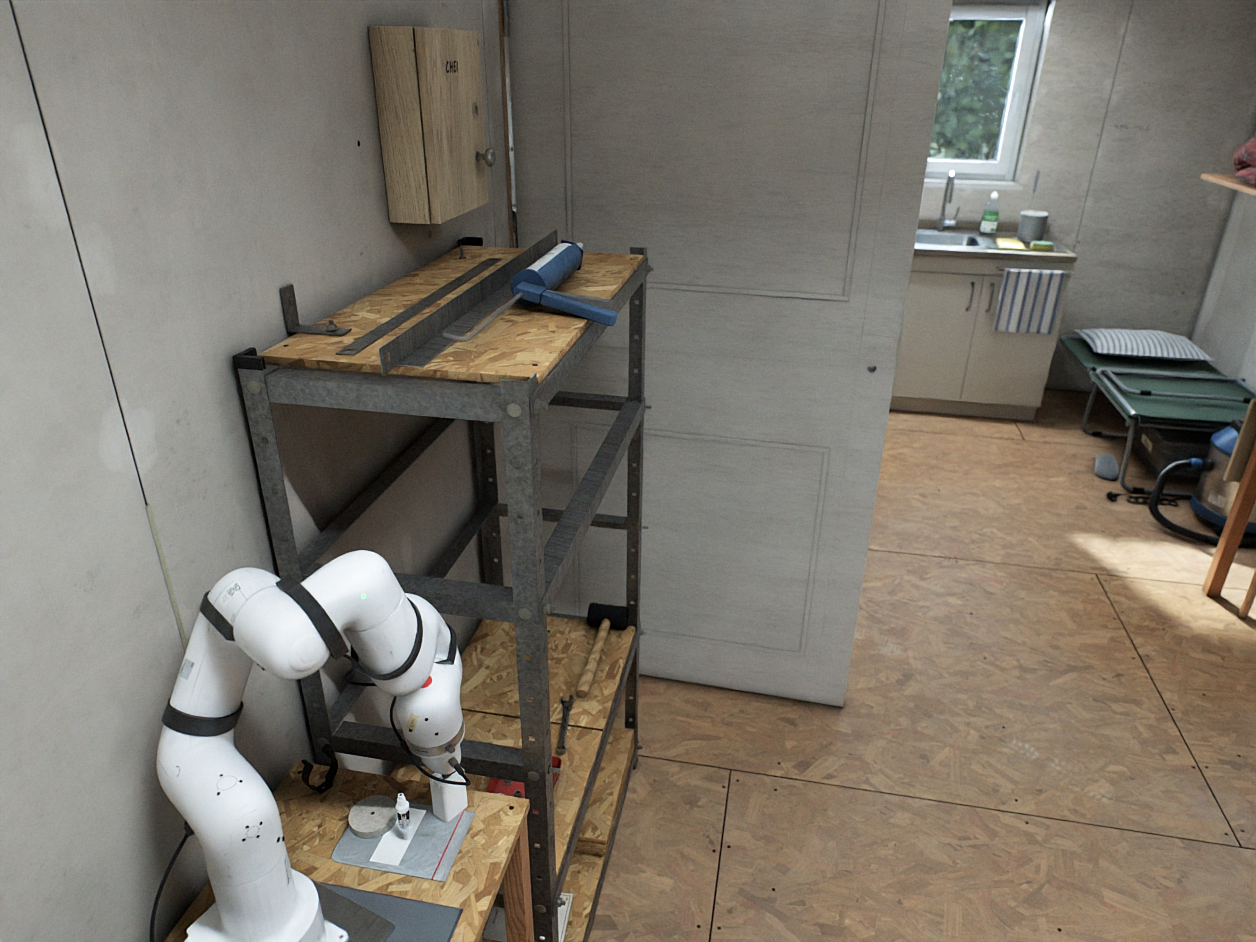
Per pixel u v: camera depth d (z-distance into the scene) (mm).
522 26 1913
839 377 2092
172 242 972
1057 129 4384
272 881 939
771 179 1932
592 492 1456
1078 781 2279
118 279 900
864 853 2065
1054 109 4349
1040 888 1984
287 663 869
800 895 1960
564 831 1541
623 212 2039
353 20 1303
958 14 4338
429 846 1182
